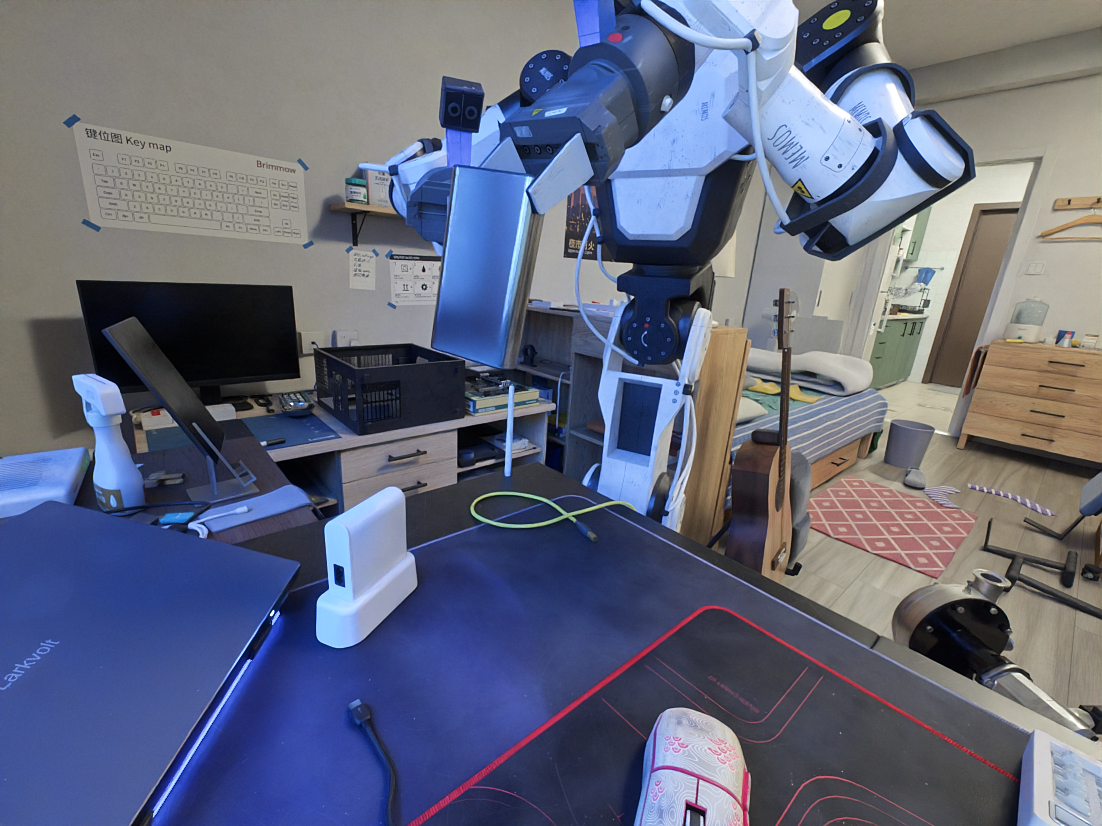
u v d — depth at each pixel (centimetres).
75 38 127.4
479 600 47.3
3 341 132.9
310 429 144.5
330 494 146.7
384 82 178.8
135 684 30.7
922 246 584.5
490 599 47.5
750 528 141.6
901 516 235.3
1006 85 324.0
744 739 34.0
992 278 548.7
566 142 34.7
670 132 67.4
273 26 153.5
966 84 335.6
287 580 43.5
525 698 36.7
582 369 196.5
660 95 38.8
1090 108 304.3
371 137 180.7
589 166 36.4
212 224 156.3
